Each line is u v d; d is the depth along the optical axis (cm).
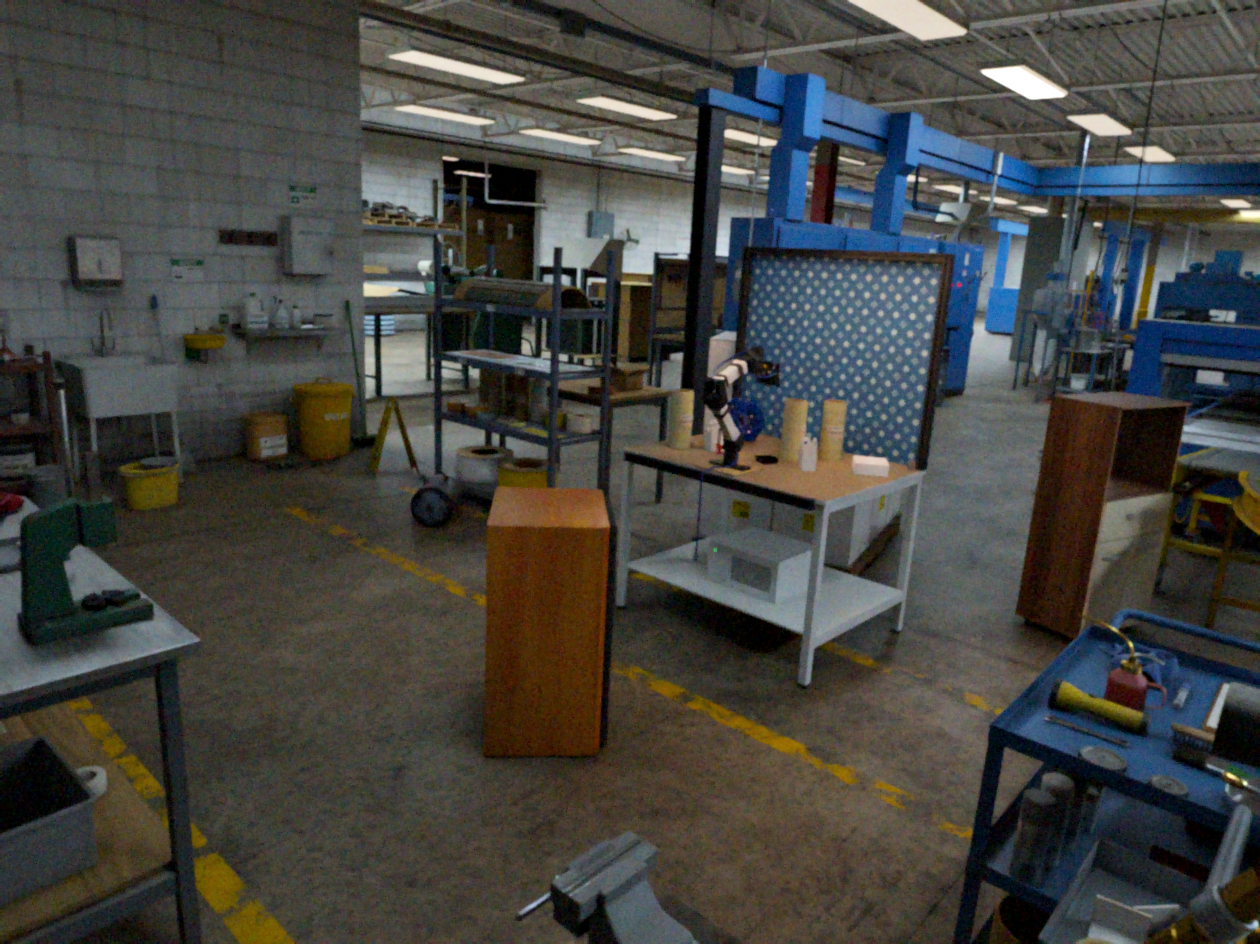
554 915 109.3
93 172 590.1
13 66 545.3
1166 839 200.0
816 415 447.0
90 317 606.2
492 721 299.0
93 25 572.9
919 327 401.3
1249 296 775.5
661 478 631.9
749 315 467.2
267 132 671.8
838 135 870.2
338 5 693.2
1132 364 646.0
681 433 421.7
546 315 522.3
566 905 101.7
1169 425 426.0
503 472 579.4
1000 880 181.2
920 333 401.3
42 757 223.5
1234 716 57.5
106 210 600.5
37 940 183.0
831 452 414.3
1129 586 426.6
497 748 301.6
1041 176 1297.2
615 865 106.7
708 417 497.6
